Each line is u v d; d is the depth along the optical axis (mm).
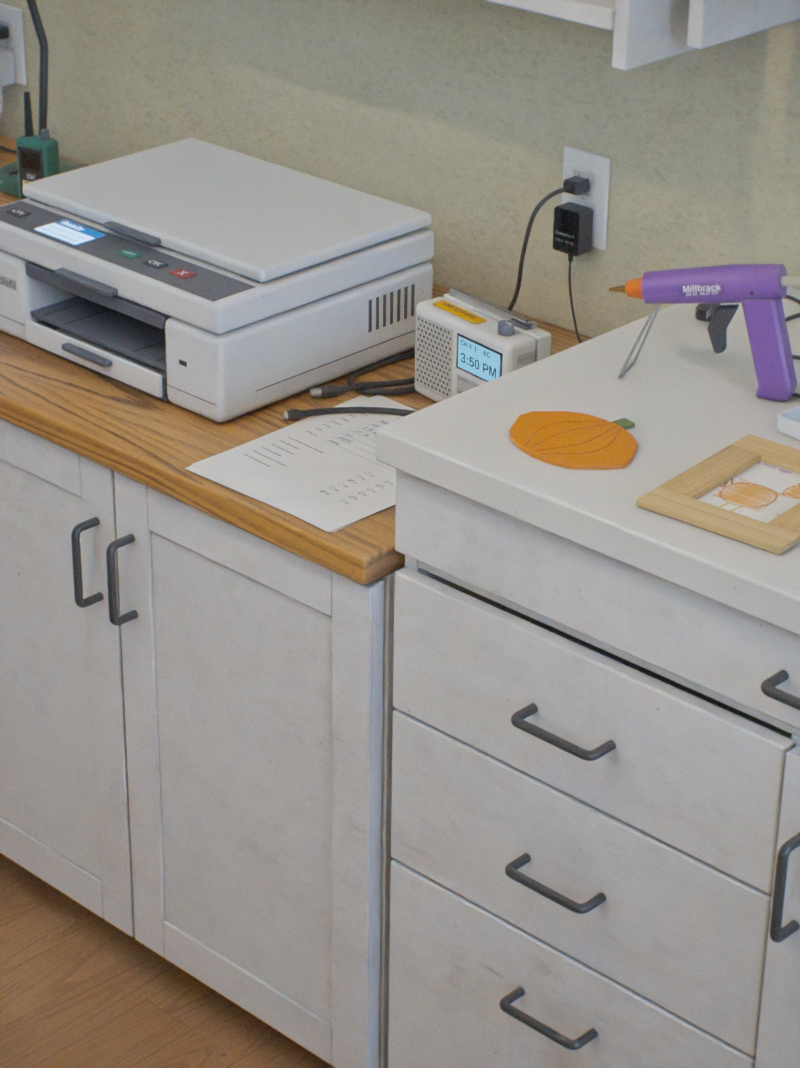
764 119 2608
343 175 3104
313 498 2464
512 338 2574
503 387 2381
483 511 2244
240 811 2663
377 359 2779
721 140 2658
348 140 3076
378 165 3052
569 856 2316
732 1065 2249
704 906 2207
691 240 2734
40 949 3024
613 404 2346
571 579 2191
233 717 2614
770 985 2173
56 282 2748
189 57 3241
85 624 2760
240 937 2744
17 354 2810
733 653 2079
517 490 2179
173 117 3305
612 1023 2351
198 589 2583
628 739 2206
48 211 2820
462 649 2328
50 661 2838
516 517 2192
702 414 2327
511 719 2259
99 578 2702
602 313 2866
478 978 2477
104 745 2806
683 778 2172
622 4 2378
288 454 2559
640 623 2147
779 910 2086
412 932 2530
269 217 2753
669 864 2221
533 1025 2380
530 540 2212
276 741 2573
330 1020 2671
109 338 2736
